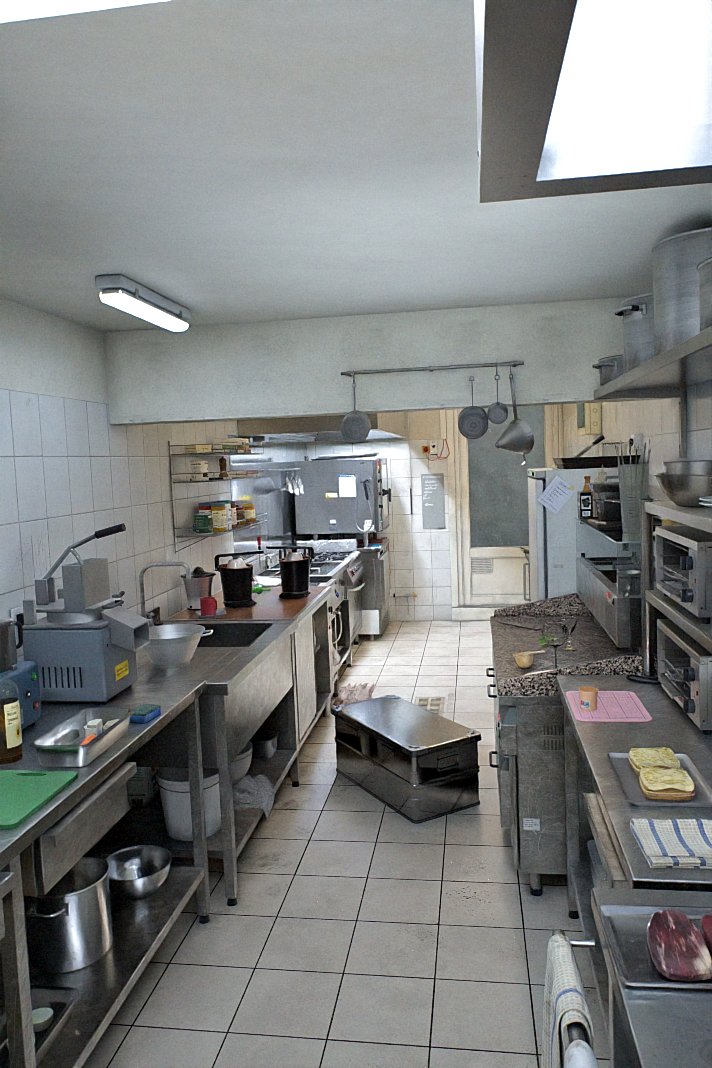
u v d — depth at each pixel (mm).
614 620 3025
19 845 1704
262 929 2868
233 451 4941
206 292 2975
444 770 3713
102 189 1845
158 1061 2249
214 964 2678
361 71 1336
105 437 3729
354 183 1872
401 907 2974
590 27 739
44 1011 2096
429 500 8108
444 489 8084
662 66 733
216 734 2978
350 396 3597
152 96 1395
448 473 8050
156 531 4296
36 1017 2074
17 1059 1750
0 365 2911
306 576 4804
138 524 4068
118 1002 2195
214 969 2651
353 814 3774
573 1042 1157
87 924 2333
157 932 2498
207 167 1736
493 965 2614
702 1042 1063
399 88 1402
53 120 1474
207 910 2918
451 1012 2400
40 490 3157
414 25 1201
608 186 735
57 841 1808
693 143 690
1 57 1245
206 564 5079
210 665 3225
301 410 3636
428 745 3675
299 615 4283
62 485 3327
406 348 3541
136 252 2390
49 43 1210
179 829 3142
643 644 2771
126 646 2653
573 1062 1124
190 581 4467
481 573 8141
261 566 6083
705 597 2150
